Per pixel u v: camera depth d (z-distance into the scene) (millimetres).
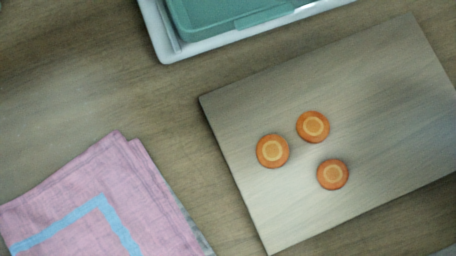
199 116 572
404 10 600
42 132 569
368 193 539
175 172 558
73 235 527
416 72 569
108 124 571
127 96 578
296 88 566
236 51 589
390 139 552
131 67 586
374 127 555
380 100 562
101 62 588
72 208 538
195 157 562
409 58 573
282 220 533
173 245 525
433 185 552
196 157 562
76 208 538
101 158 555
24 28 599
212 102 563
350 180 542
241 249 539
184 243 527
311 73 570
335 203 537
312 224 532
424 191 551
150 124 571
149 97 578
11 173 559
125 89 580
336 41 578
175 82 581
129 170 548
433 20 597
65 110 575
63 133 569
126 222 528
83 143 566
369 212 546
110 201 536
